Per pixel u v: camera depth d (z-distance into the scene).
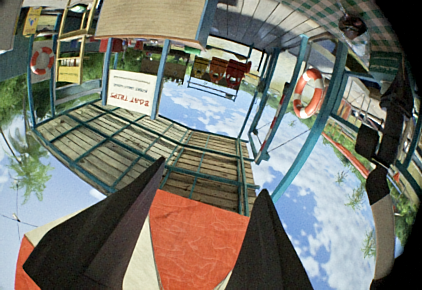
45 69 1.763
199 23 0.927
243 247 0.073
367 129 0.146
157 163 0.077
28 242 0.433
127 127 3.730
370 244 10.024
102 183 2.005
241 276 0.059
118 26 1.037
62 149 2.270
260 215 0.071
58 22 1.449
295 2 0.187
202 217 1.092
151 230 0.990
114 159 2.704
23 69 1.288
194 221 1.065
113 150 2.870
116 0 0.880
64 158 2.049
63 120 2.925
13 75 1.107
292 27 1.173
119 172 2.481
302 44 1.262
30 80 1.560
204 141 4.297
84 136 2.824
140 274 0.727
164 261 0.848
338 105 0.787
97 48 3.012
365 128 0.152
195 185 2.734
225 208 2.311
